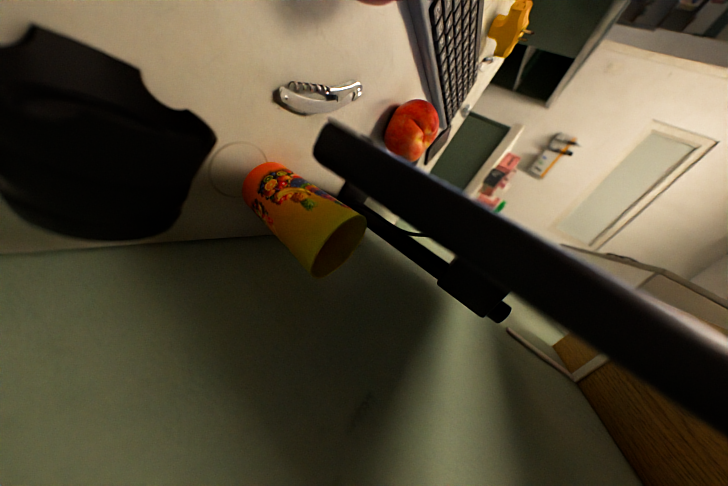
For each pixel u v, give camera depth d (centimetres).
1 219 12.6
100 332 13.0
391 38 26.3
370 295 32.5
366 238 54.8
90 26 11.0
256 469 11.5
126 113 12.9
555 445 25.2
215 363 14.7
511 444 21.9
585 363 45.1
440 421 19.9
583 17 132.2
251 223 27.5
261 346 17.4
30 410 9.6
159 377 12.7
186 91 15.3
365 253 45.8
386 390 19.8
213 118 17.5
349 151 12.5
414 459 16.0
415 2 23.9
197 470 10.5
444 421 20.2
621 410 34.1
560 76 211.4
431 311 38.4
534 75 220.4
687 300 59.2
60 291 13.7
